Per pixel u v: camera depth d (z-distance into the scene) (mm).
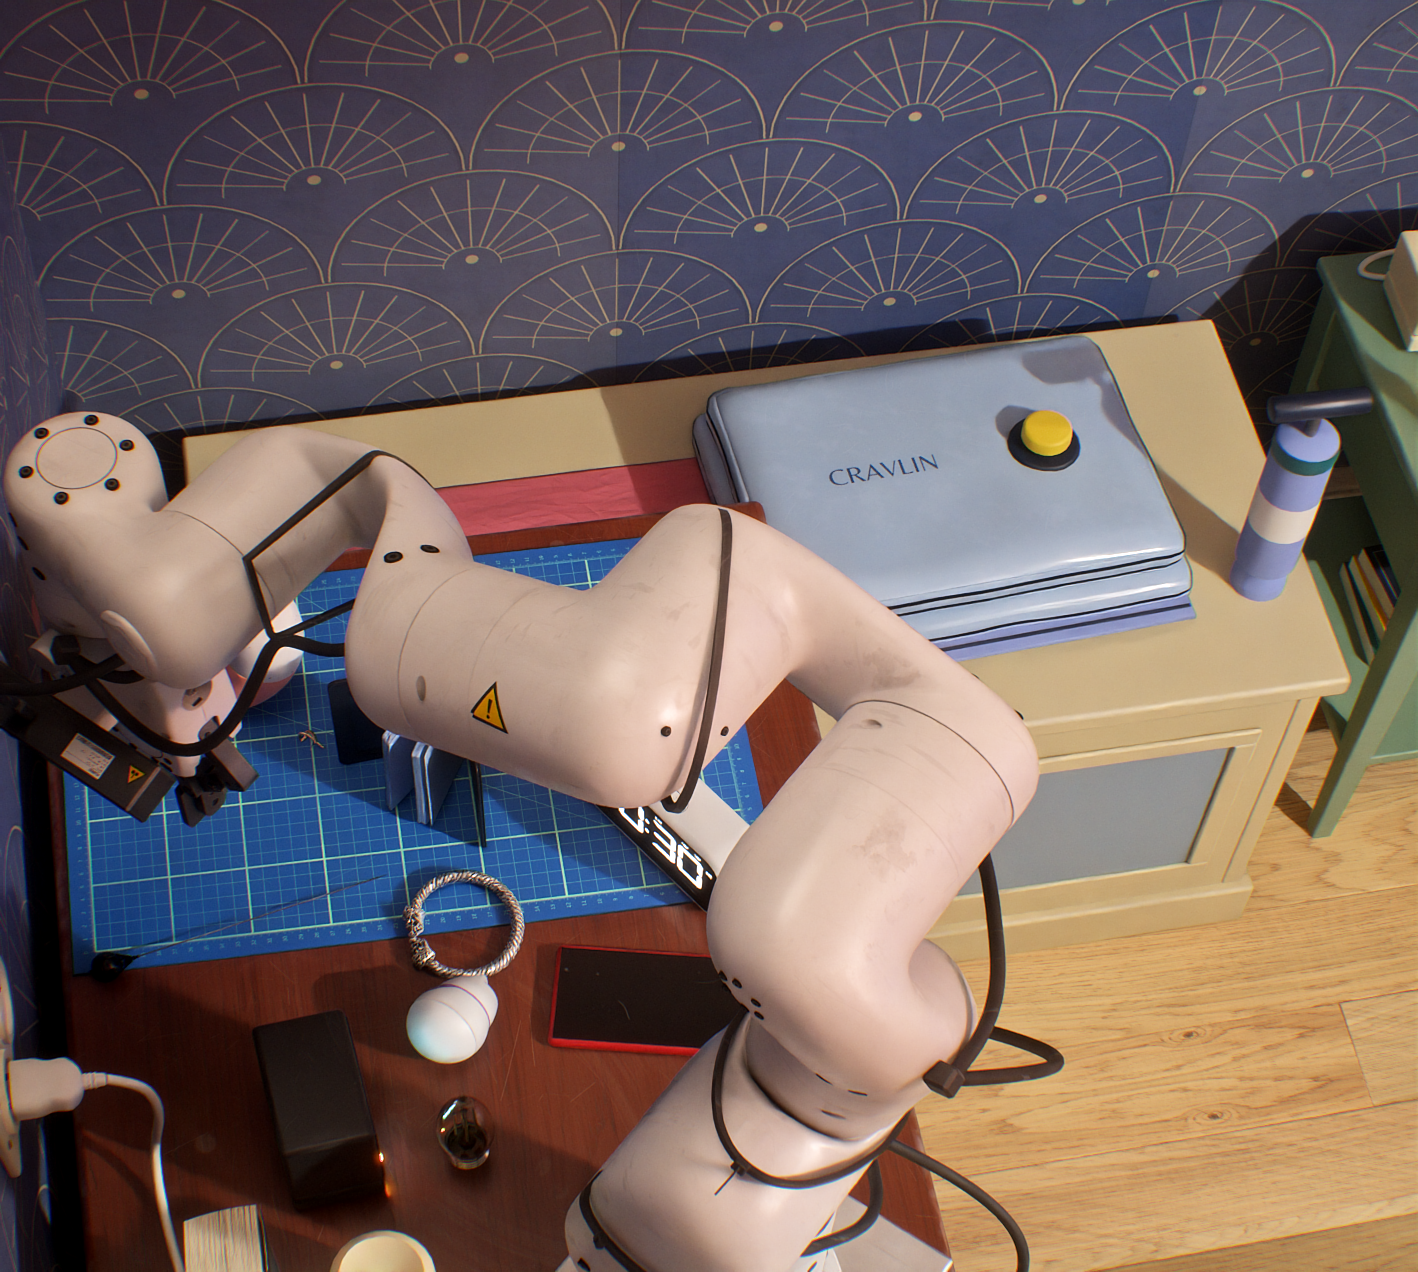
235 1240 1426
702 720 1081
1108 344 2662
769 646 1108
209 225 2368
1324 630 2475
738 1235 1188
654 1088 1674
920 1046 1087
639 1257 1241
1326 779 2846
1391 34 2420
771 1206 1192
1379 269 2600
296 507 1258
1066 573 2399
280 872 1749
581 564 1896
